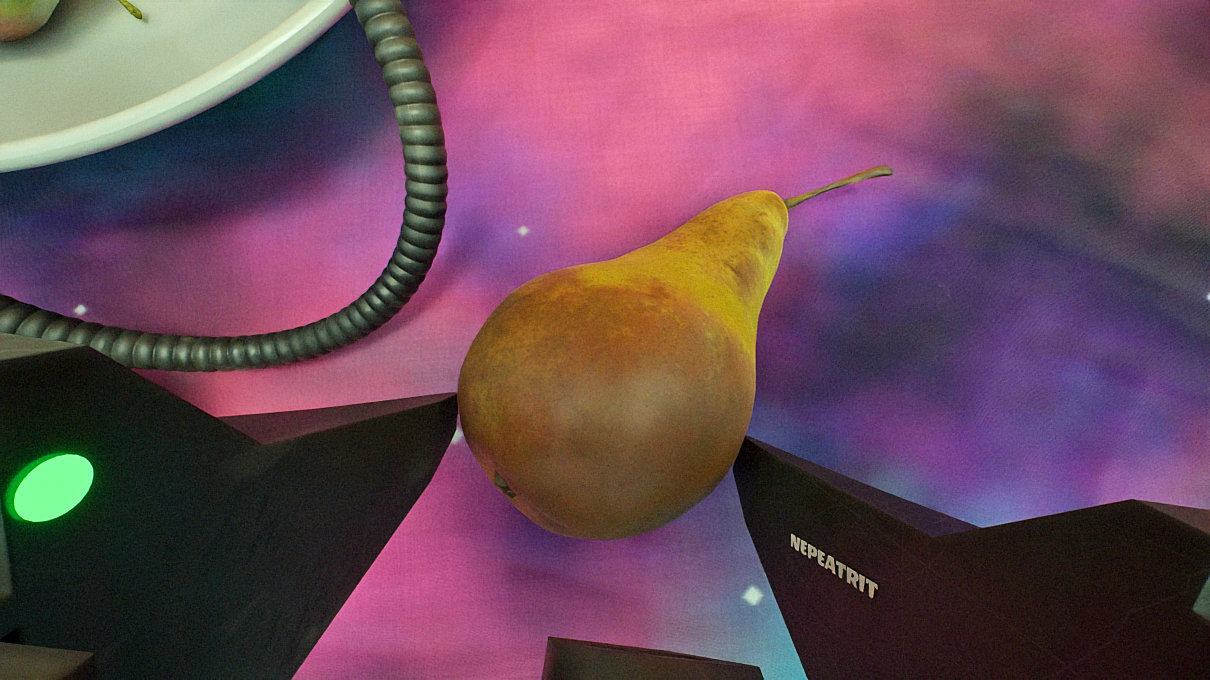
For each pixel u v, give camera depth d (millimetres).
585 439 78
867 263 154
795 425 147
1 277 152
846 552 70
